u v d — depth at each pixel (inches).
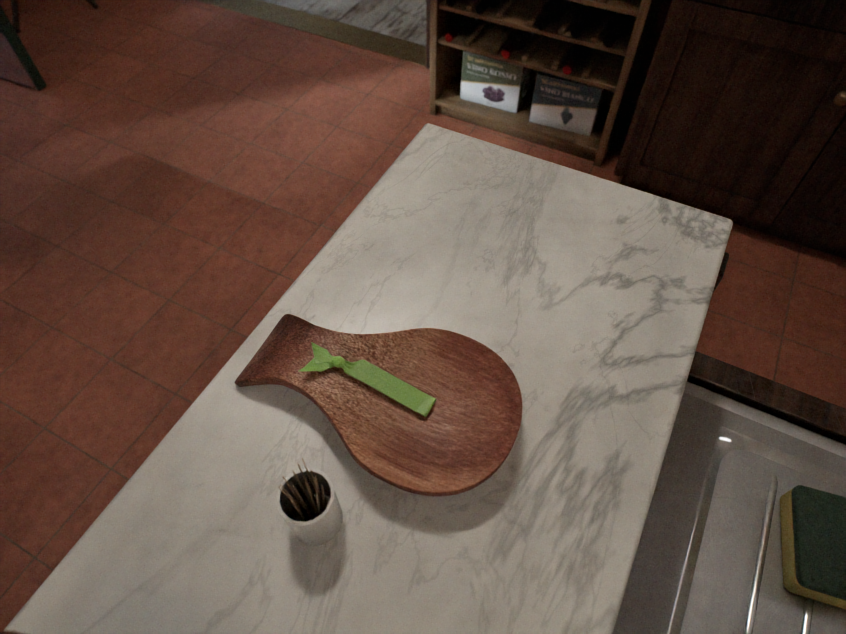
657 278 19.41
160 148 91.07
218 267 76.70
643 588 21.12
